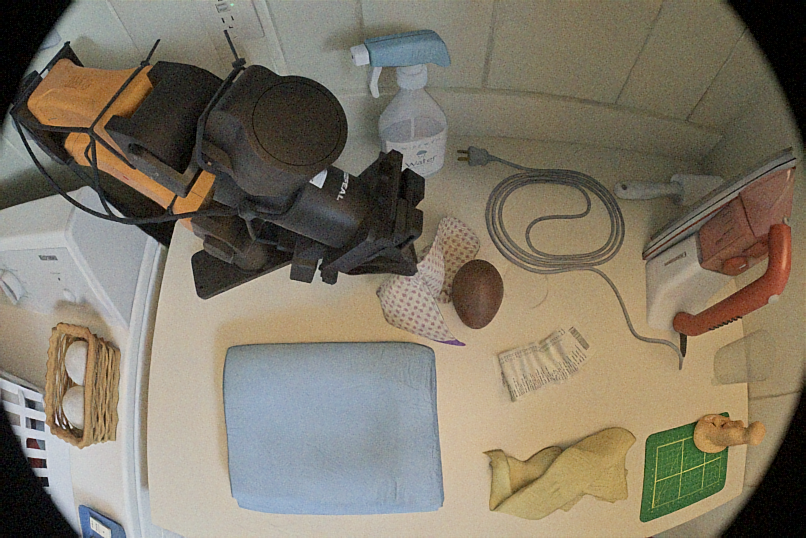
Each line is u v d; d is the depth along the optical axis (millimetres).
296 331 443
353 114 497
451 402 407
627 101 439
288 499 338
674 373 397
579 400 398
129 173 302
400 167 282
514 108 473
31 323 453
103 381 380
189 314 455
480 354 426
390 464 335
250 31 357
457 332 436
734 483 317
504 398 405
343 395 375
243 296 462
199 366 429
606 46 356
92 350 360
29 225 336
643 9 286
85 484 353
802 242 277
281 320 449
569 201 494
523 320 438
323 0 329
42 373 419
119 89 190
